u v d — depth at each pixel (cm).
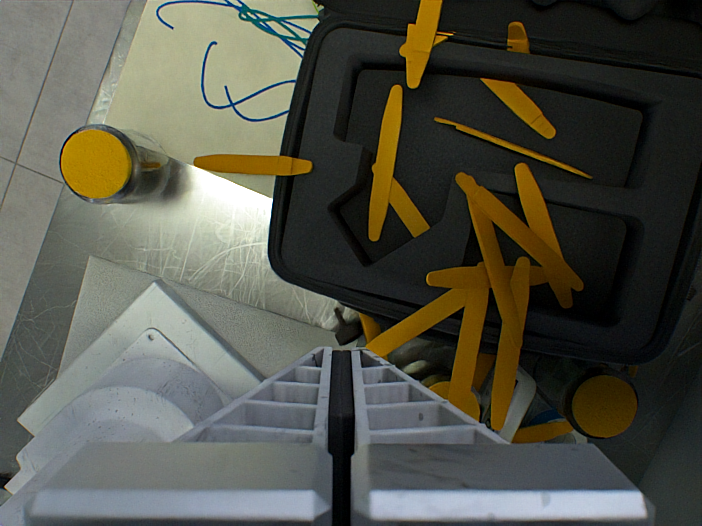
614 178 39.4
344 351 10.8
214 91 44.8
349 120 43.5
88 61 125.7
